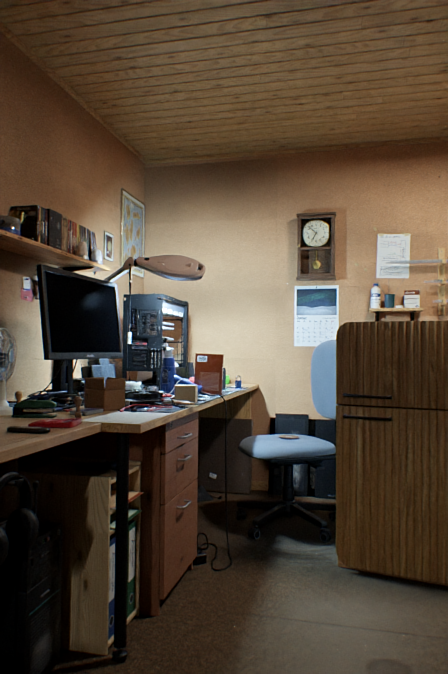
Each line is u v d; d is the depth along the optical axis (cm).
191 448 231.9
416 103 311.2
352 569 242.1
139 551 198.6
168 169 405.0
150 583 199.0
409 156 365.0
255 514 322.7
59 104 289.1
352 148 372.5
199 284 396.4
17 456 127.5
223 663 168.3
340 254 373.4
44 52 261.3
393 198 366.5
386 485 232.6
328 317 373.5
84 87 295.7
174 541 209.6
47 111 277.7
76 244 279.3
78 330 230.6
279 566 244.8
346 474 239.9
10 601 149.5
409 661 170.2
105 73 280.6
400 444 230.7
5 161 244.0
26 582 137.9
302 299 378.1
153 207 406.7
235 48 256.4
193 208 399.4
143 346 301.9
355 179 372.8
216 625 191.6
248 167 390.7
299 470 366.7
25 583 148.9
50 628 161.3
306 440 308.9
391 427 232.6
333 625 192.3
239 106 316.9
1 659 149.5
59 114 289.1
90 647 173.4
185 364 350.0
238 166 392.4
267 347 383.2
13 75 249.7
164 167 405.7
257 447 292.0
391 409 232.9
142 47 256.2
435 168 360.8
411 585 226.0
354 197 372.5
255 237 387.8
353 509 238.1
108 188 347.7
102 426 171.0
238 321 388.7
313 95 302.5
